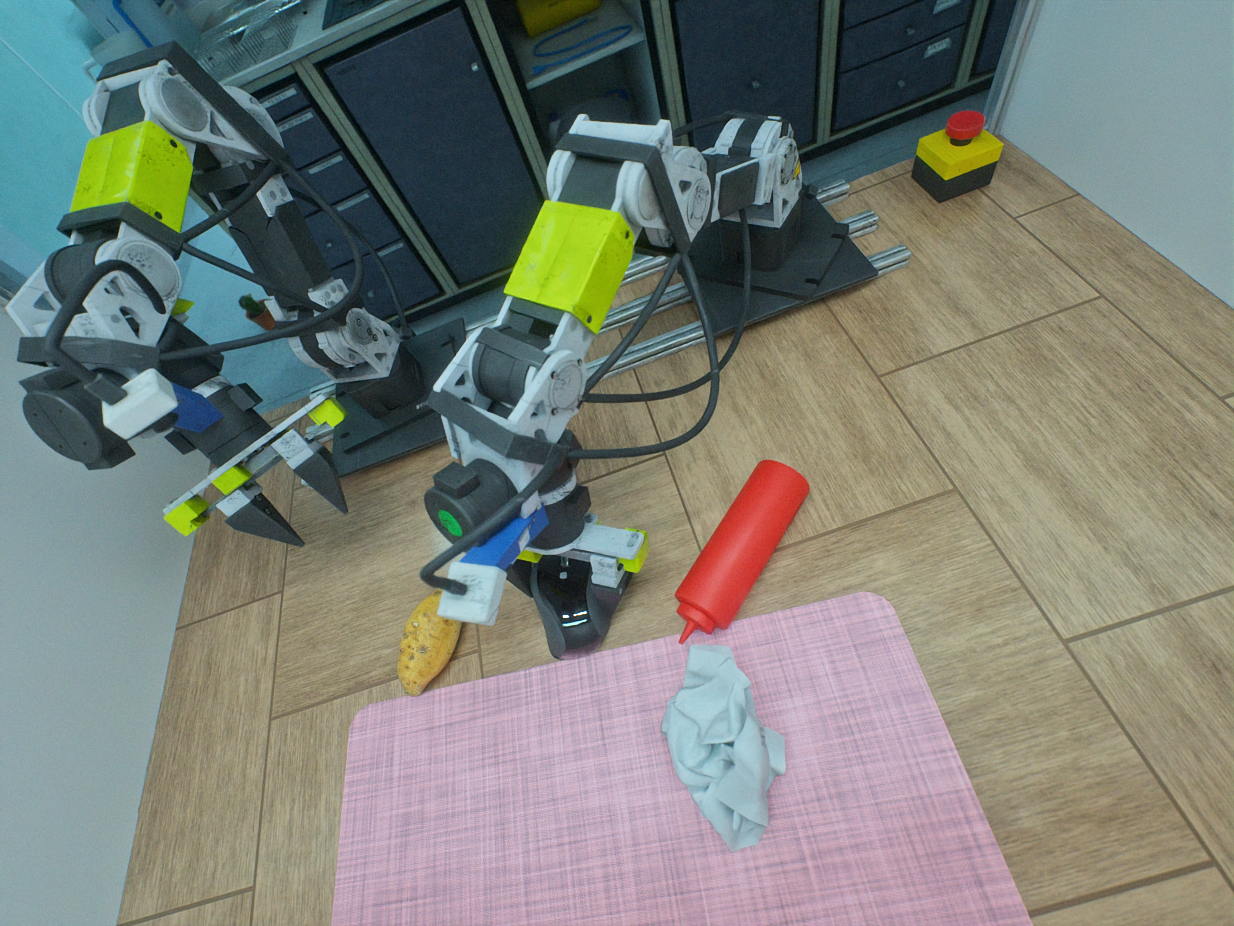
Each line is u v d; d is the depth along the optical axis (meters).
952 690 0.429
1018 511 0.482
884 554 0.494
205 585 0.689
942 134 0.671
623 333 0.718
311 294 0.561
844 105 1.794
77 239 0.405
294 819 0.513
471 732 0.509
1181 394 0.495
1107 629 0.422
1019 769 0.394
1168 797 0.366
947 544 0.484
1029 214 0.642
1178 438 0.477
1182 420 0.483
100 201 0.399
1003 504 0.488
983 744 0.407
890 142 1.924
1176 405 0.491
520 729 0.499
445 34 1.376
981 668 0.431
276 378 2.175
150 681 0.616
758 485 0.502
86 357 0.365
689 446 0.605
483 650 0.548
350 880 0.472
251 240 0.537
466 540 0.314
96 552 0.608
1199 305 0.532
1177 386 0.499
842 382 0.594
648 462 0.608
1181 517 0.446
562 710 0.498
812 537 0.519
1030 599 0.446
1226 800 0.357
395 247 1.800
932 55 1.726
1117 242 0.592
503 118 1.572
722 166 0.499
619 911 0.413
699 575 0.475
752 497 0.497
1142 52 0.518
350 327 0.594
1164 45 0.498
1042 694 0.412
